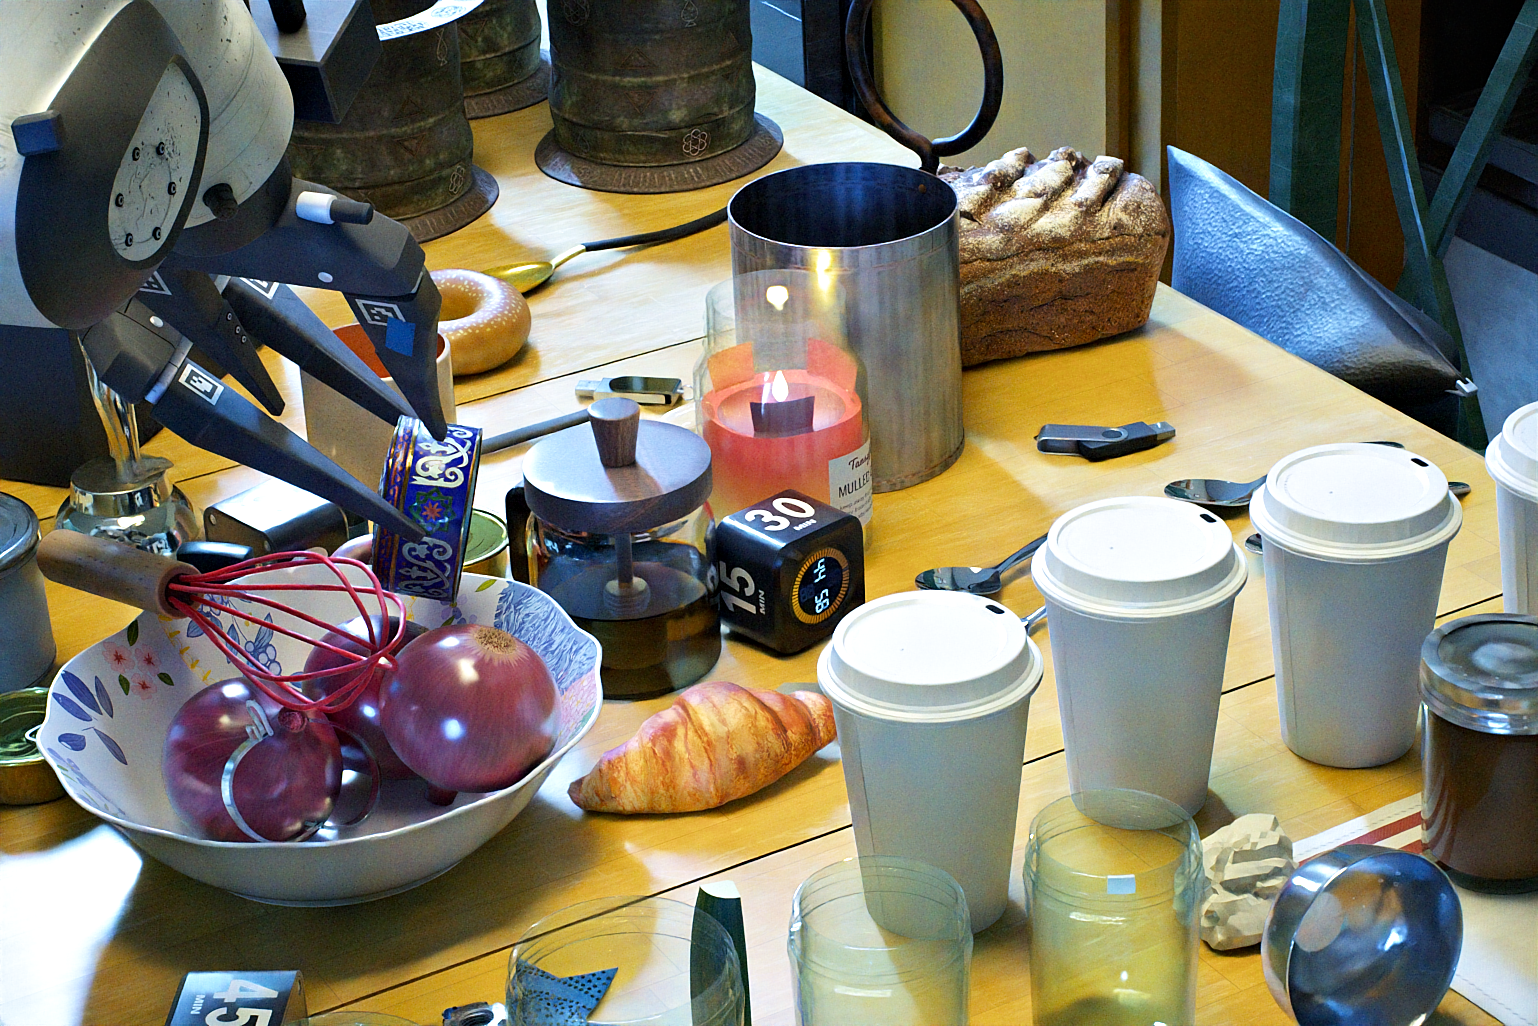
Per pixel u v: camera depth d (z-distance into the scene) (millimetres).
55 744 1466
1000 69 1751
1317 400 1861
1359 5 2329
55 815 1532
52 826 1524
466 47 2304
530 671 1444
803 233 1838
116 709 1525
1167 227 1914
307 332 1532
